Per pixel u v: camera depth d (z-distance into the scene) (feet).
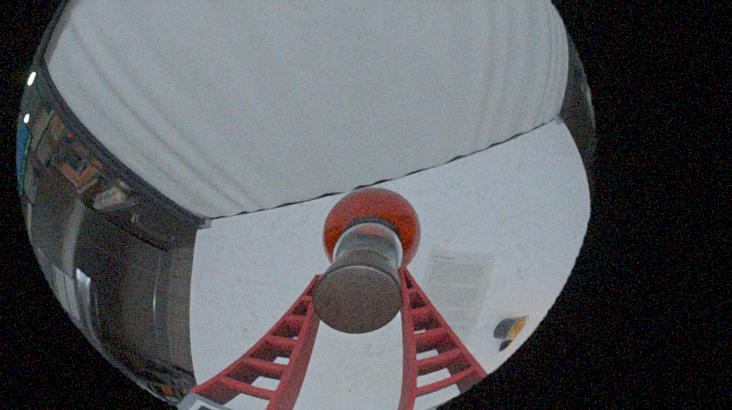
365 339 1.363
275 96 1.443
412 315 0.185
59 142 2.079
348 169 2.111
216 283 2.176
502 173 1.723
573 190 0.946
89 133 1.402
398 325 1.347
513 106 1.497
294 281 1.947
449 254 1.559
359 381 1.056
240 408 0.886
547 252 0.918
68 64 0.838
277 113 1.564
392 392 0.827
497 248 1.347
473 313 1.091
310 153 1.906
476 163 1.937
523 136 1.783
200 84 1.307
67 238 2.475
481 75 1.277
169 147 1.718
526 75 1.193
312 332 0.212
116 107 1.323
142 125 1.520
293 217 2.411
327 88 1.422
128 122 1.456
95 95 1.168
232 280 2.148
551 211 1.127
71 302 1.302
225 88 1.348
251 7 0.954
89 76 1.029
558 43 0.696
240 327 1.750
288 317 0.222
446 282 1.416
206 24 1.009
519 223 1.340
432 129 1.721
